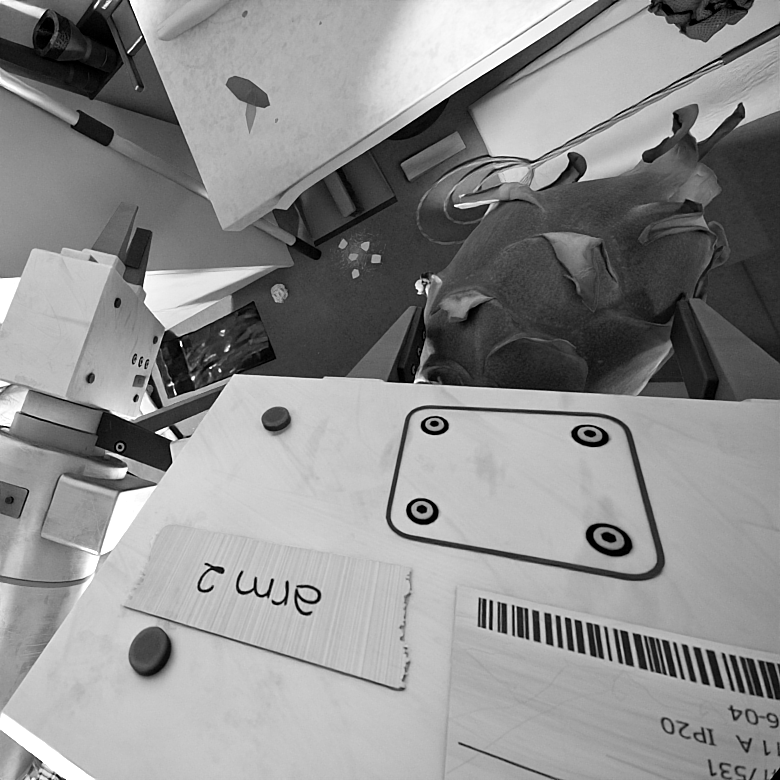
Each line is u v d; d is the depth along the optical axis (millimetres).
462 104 999
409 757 51
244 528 81
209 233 1033
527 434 78
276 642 64
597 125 866
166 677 65
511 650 55
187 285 1056
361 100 348
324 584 68
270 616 67
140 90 741
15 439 272
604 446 73
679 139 138
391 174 1104
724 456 66
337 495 80
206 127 430
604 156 853
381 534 72
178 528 85
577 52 863
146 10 447
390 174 1106
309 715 56
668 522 61
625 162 838
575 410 79
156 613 73
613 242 134
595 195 144
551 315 133
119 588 79
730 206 802
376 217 1140
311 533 76
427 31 317
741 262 805
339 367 1260
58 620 274
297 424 98
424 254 1092
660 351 130
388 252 1138
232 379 118
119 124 931
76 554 279
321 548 73
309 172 381
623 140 842
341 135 361
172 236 933
